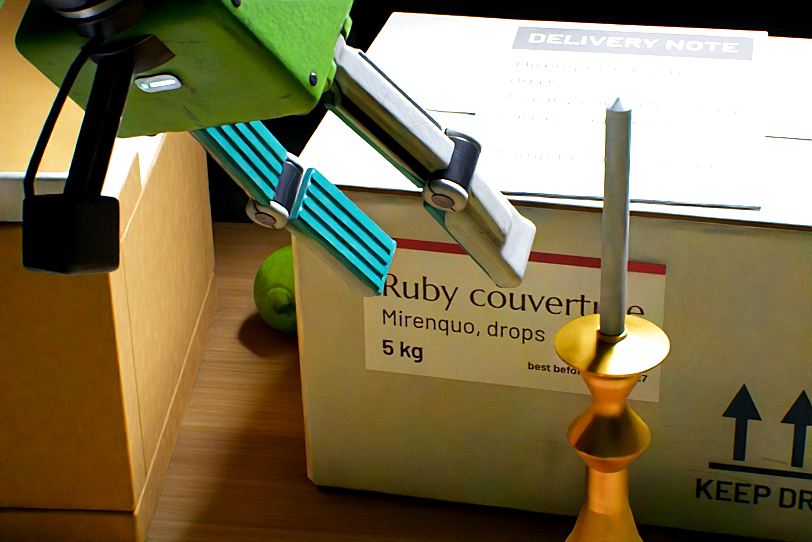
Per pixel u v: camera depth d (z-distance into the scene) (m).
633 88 1.012
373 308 0.958
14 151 0.896
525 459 0.979
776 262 0.895
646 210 0.899
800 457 0.941
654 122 0.975
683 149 0.947
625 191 0.798
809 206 0.897
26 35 0.648
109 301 0.903
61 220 0.601
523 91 1.012
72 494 0.957
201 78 0.633
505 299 0.938
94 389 0.927
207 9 0.598
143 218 0.967
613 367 0.819
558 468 0.977
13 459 0.950
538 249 0.921
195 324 1.113
